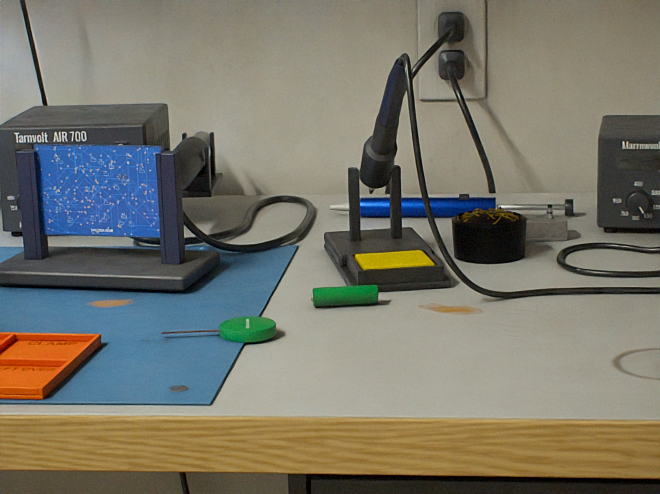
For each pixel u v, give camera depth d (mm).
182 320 1054
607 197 1288
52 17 1548
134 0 1535
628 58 1495
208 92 1549
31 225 1184
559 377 909
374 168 1189
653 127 1311
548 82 1509
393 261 1140
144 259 1180
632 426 831
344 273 1161
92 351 980
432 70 1513
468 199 1376
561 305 1072
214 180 1415
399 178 1220
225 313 1069
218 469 864
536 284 1133
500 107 1520
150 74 1551
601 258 1210
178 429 861
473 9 1494
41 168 1177
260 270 1195
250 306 1086
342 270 1171
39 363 946
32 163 1171
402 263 1133
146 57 1547
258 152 1558
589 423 833
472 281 1148
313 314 1067
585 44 1496
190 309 1083
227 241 1313
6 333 1007
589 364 933
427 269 1125
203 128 1558
